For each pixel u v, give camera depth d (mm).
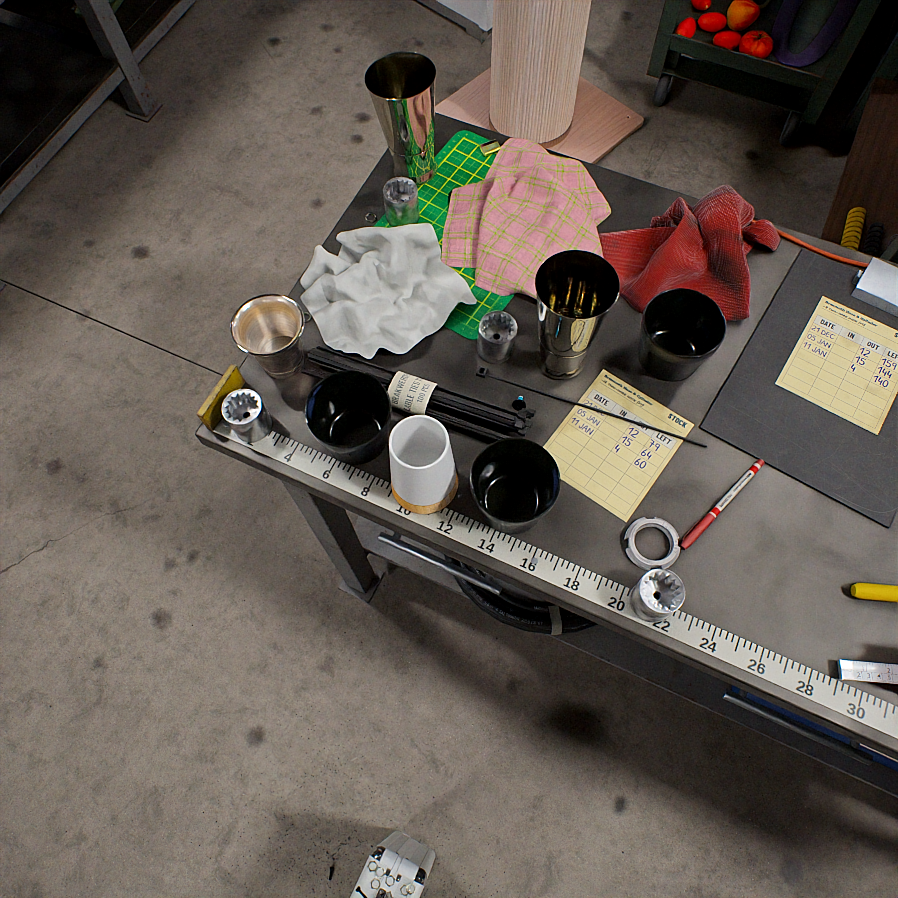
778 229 982
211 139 2268
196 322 1990
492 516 746
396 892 1112
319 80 2367
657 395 882
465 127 1069
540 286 801
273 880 1444
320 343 920
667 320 897
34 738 1560
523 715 1562
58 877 1453
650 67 2153
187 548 1727
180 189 2186
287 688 1593
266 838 1475
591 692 1578
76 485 1799
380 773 1520
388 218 984
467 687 1587
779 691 740
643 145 2226
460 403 856
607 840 1462
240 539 1734
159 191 2185
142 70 2401
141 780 1523
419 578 1688
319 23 2480
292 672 1607
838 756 1335
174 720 1570
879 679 734
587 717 1558
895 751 716
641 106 2294
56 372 1932
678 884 1429
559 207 959
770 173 2171
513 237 957
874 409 864
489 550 805
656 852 1452
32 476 1811
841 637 761
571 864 1446
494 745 1538
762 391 878
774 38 2084
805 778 1502
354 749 1540
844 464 837
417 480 749
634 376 893
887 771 1324
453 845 1464
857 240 1745
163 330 1981
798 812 1477
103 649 1634
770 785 1498
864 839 1455
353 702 1579
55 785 1522
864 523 811
